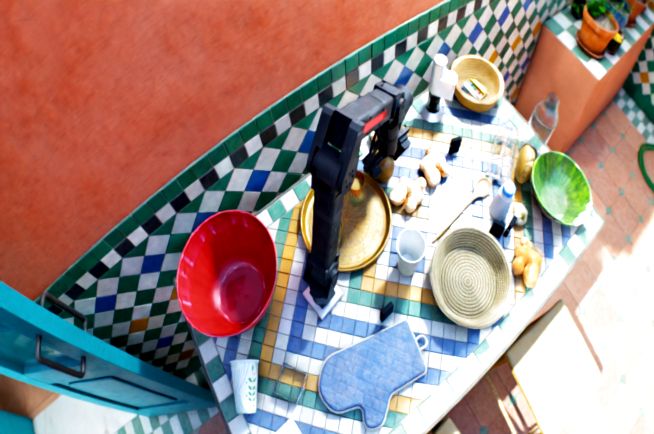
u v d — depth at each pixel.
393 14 0.955
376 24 0.946
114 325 1.069
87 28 0.511
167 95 0.712
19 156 0.551
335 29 0.876
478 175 1.068
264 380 0.907
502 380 1.515
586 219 0.971
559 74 1.569
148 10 0.568
